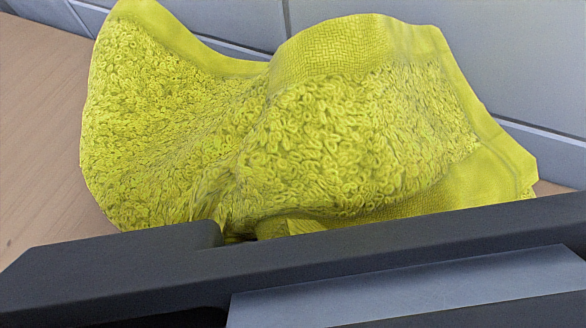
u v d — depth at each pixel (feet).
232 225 0.316
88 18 0.753
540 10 0.368
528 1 0.366
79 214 0.505
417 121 0.307
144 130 0.434
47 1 0.767
